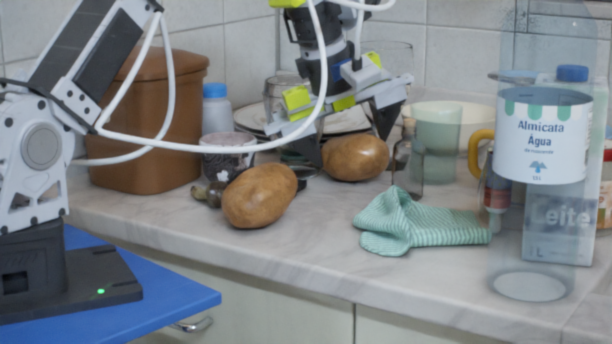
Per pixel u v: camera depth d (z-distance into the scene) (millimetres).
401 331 856
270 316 948
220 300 800
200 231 976
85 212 1051
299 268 887
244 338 978
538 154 745
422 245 919
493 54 1345
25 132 727
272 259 904
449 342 828
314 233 968
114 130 1085
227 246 936
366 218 958
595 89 816
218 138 1151
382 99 1098
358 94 1086
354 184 1140
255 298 954
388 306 837
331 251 916
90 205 1064
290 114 1082
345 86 1070
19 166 729
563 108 731
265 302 947
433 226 950
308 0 931
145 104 1060
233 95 1474
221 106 1228
